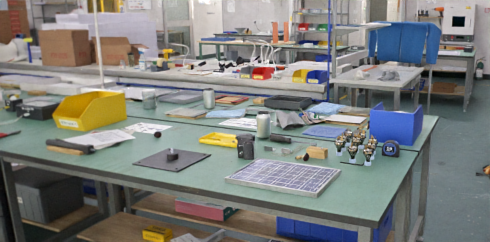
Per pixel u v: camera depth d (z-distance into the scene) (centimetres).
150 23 947.3
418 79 462.1
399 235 197.7
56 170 182.8
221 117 246.5
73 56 497.5
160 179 158.9
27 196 246.1
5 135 207.4
